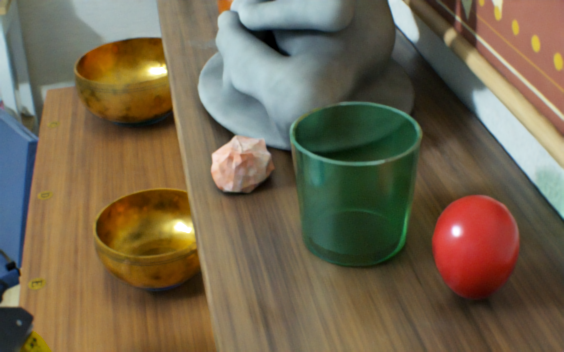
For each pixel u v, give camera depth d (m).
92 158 1.574
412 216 0.491
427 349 0.391
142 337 1.129
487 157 0.548
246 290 0.436
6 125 2.450
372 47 0.579
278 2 0.567
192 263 1.161
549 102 0.466
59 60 3.113
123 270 1.145
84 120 1.718
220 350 0.397
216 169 0.513
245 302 0.427
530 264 0.445
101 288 1.226
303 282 0.440
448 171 0.534
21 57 3.006
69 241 1.335
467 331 0.401
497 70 0.534
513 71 0.509
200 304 1.190
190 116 0.615
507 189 0.513
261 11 0.577
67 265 1.277
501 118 0.564
